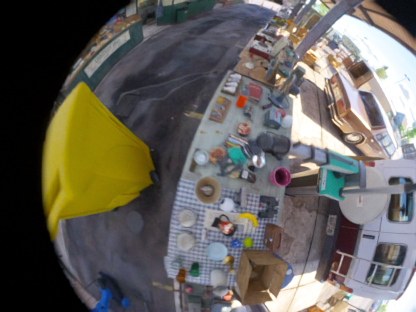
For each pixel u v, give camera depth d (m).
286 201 1.852
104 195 0.512
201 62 1.636
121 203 0.833
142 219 1.113
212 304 1.128
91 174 0.242
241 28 2.255
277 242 0.729
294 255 1.794
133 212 1.073
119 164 0.551
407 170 0.678
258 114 0.984
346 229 1.336
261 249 0.844
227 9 2.429
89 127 0.225
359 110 1.871
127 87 1.077
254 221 0.824
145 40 1.092
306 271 1.851
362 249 0.993
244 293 0.522
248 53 1.067
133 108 1.156
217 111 0.840
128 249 0.935
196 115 1.527
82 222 0.554
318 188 1.132
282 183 0.896
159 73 1.327
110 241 0.814
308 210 1.993
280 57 0.790
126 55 0.922
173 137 1.387
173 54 1.430
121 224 0.963
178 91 1.452
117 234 0.902
